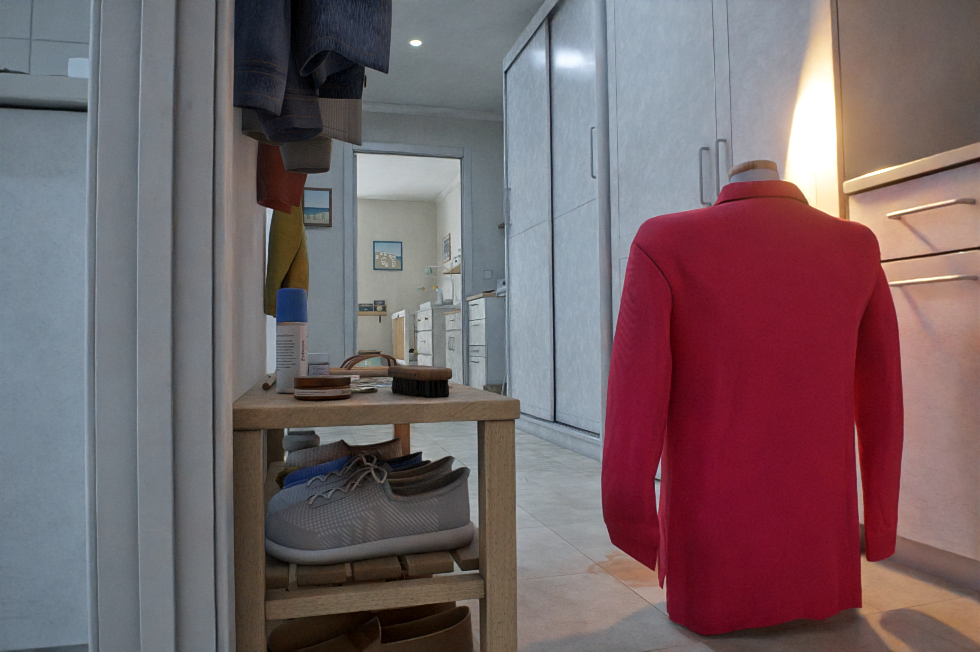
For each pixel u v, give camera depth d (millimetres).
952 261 1355
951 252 1388
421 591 818
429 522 899
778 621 1168
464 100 5585
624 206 2783
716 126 2154
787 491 1186
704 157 2217
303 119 897
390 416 804
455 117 5821
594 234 3073
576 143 3268
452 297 8494
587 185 3145
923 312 1423
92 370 634
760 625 1169
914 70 1731
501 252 5907
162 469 631
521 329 4011
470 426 4264
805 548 1189
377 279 9393
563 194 3436
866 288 1242
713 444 1194
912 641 1145
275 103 810
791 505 1186
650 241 1237
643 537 1221
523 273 3970
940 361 1383
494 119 5913
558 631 1229
